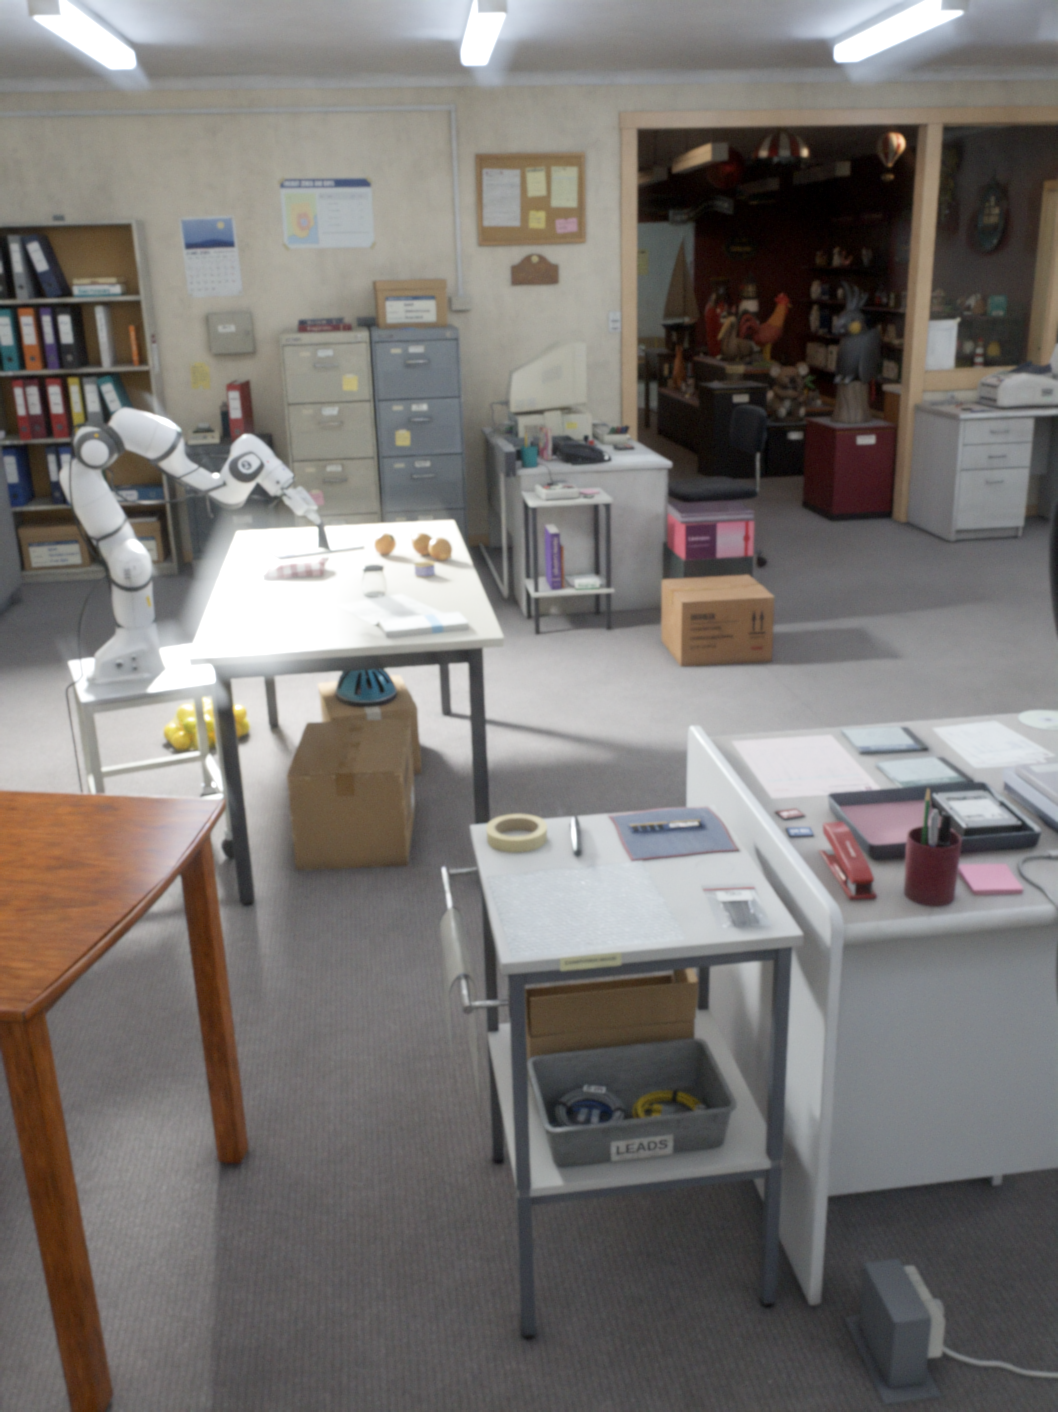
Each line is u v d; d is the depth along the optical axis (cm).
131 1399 198.1
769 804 232.0
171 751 463.9
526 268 732.3
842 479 815.8
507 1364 202.5
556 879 206.1
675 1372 200.2
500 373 751.3
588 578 608.9
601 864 210.9
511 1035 188.0
